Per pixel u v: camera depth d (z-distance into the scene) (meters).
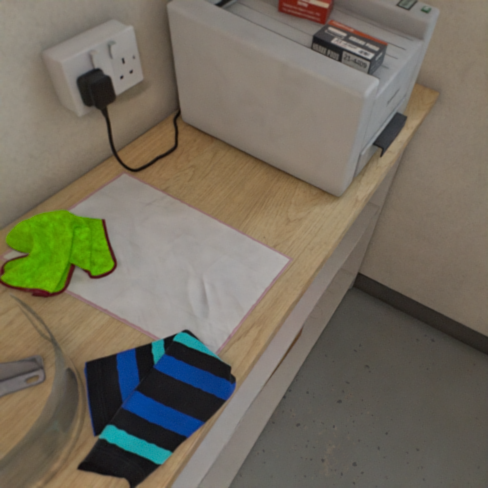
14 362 0.577
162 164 0.874
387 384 1.653
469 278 1.560
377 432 1.545
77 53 0.674
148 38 0.827
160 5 0.820
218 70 0.809
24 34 0.636
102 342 0.646
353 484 1.439
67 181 0.808
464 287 1.600
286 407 1.549
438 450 1.541
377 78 0.804
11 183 0.717
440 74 1.144
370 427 1.551
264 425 1.405
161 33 0.850
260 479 1.408
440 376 1.705
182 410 0.592
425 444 1.546
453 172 1.308
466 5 1.025
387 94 0.832
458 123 1.205
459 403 1.652
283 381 1.496
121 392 0.601
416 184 1.394
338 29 0.812
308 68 0.727
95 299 0.682
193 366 0.624
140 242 0.755
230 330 0.682
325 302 1.707
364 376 1.658
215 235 0.788
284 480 1.416
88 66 0.697
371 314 1.825
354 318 1.802
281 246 0.796
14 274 0.660
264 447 1.463
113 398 0.595
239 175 0.888
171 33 0.806
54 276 0.670
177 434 0.573
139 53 0.823
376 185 0.944
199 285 0.722
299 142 0.829
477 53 1.076
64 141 0.765
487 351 1.772
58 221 0.689
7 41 0.621
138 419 0.581
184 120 0.938
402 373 1.689
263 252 0.781
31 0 0.626
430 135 1.264
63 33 0.683
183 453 0.574
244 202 0.847
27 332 0.641
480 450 1.564
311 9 0.870
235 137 0.900
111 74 0.741
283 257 0.780
